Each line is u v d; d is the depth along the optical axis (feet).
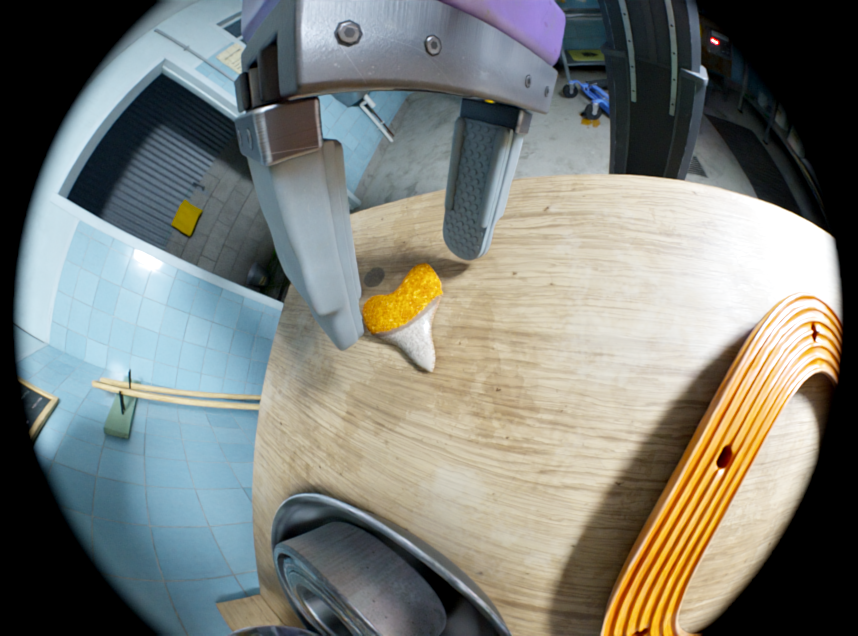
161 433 1.409
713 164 1.739
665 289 0.275
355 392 0.531
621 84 0.772
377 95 5.927
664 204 0.293
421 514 0.369
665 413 0.231
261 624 0.310
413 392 0.458
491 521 0.310
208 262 6.489
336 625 0.204
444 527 0.341
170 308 2.584
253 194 7.579
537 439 0.325
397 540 0.255
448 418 0.408
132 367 1.906
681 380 0.229
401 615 0.180
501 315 0.416
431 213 0.578
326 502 0.335
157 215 4.350
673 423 0.218
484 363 0.407
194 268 2.917
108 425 0.736
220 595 0.358
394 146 6.537
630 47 0.453
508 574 0.254
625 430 0.259
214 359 3.359
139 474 0.711
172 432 1.575
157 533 0.420
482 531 0.309
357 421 0.505
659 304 0.277
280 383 0.711
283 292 7.115
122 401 1.118
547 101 0.198
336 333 0.256
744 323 0.167
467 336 0.437
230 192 6.696
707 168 1.841
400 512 0.389
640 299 0.297
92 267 1.116
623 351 0.295
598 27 2.326
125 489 0.464
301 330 0.720
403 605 0.198
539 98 0.185
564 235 0.394
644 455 0.229
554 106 3.953
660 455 0.214
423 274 0.481
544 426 0.326
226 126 5.568
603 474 0.254
